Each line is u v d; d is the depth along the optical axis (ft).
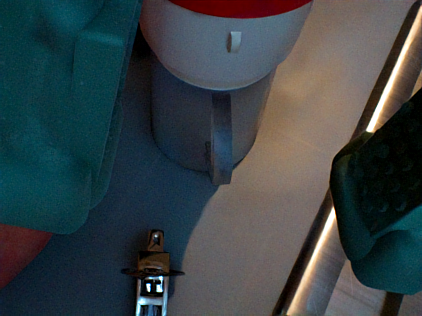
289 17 0.328
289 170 0.602
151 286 0.521
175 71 0.411
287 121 0.637
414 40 0.706
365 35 0.721
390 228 0.250
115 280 0.521
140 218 0.557
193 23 0.321
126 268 0.505
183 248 0.544
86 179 0.205
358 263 0.271
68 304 0.506
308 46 0.702
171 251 0.541
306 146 0.620
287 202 0.581
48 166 0.198
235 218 0.566
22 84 0.172
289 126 0.633
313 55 0.695
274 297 0.525
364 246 0.265
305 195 0.587
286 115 0.641
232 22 0.312
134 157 0.594
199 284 0.526
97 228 0.547
